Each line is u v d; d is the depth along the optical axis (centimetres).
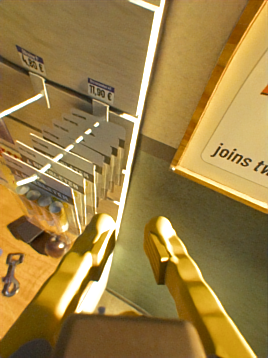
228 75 18.2
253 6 15.2
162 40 19.6
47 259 54.6
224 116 20.7
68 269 10.7
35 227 56.6
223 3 16.8
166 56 20.3
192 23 17.9
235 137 21.7
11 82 29.5
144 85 21.0
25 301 48.4
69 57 22.1
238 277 43.1
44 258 54.6
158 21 17.2
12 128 38.4
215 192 29.6
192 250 44.3
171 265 11.3
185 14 17.8
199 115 21.2
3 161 51.9
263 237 31.5
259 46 16.5
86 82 23.3
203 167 26.4
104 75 21.6
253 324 55.0
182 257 11.9
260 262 36.1
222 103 20.0
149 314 116.8
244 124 20.4
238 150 22.6
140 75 19.8
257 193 25.3
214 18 17.3
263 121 19.5
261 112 19.1
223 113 20.6
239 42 16.3
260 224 29.9
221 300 55.5
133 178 36.4
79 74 23.0
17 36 23.8
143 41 17.6
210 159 25.0
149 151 30.0
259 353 65.3
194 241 41.4
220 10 17.0
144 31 17.1
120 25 17.7
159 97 23.5
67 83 24.7
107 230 13.9
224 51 16.8
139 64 19.1
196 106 21.5
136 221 47.3
